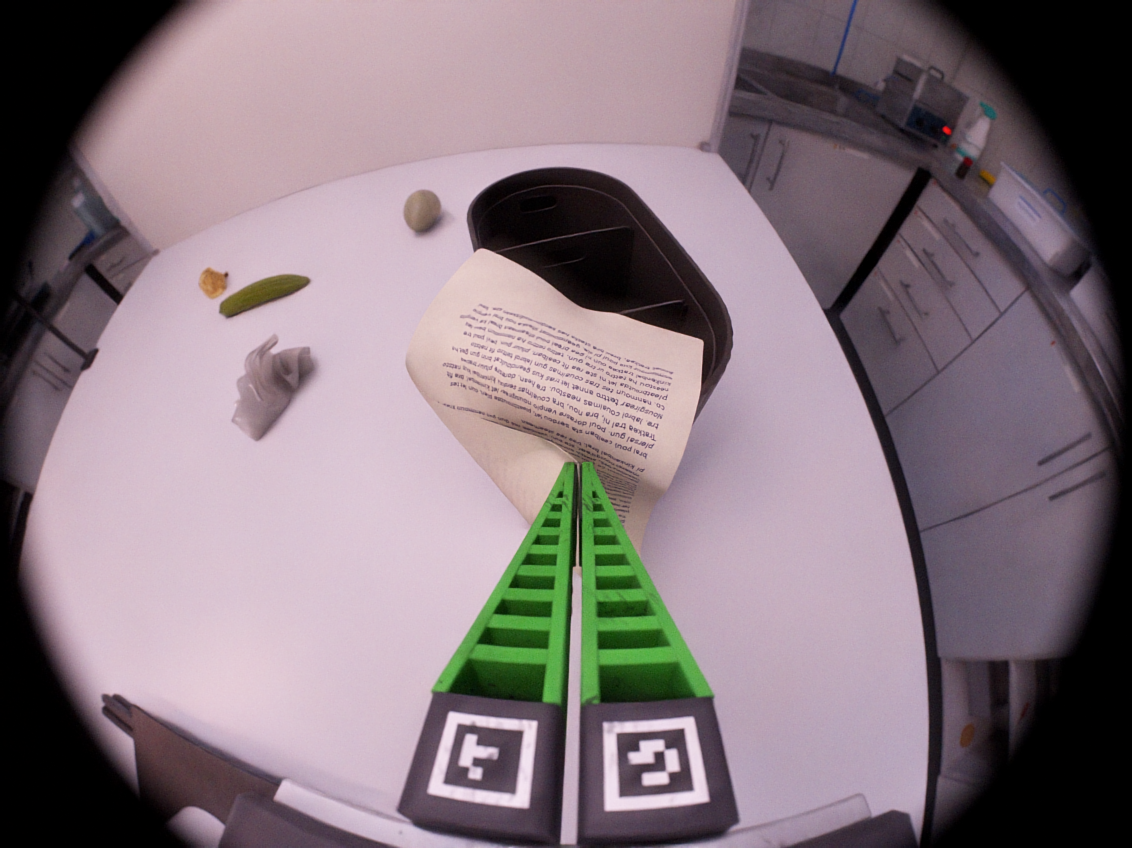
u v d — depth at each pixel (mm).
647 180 575
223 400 391
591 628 67
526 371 168
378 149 622
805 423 350
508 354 174
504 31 439
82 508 308
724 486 324
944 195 649
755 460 334
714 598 279
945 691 614
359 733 226
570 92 557
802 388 369
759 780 197
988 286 579
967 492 699
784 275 456
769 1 681
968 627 600
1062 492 362
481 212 258
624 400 159
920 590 878
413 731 231
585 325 189
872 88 852
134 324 513
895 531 288
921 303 857
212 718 209
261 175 599
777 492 318
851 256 1075
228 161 537
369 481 336
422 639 269
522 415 176
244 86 404
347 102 511
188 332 467
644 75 520
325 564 298
